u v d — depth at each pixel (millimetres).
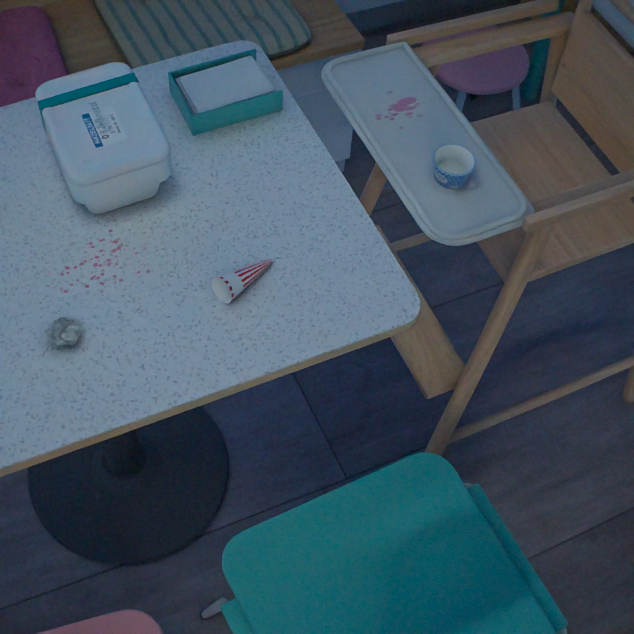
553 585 1806
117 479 1841
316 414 2000
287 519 1376
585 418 2017
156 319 1226
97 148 1254
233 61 1452
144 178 1269
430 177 1343
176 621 1742
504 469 1944
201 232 1308
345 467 1935
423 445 1969
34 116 1425
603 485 1929
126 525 1821
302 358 1202
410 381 2053
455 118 1412
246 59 1455
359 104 1420
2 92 1812
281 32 1939
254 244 1300
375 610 1304
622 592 1799
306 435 1972
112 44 1961
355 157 2413
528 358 2097
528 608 1310
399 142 1379
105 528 1817
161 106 1444
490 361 2089
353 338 1222
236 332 1220
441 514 1388
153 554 1799
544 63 2451
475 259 2245
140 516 1831
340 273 1278
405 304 1254
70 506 1839
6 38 1920
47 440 1124
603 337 2136
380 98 1429
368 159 2411
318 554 1347
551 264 1530
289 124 1431
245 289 1258
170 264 1276
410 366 1705
